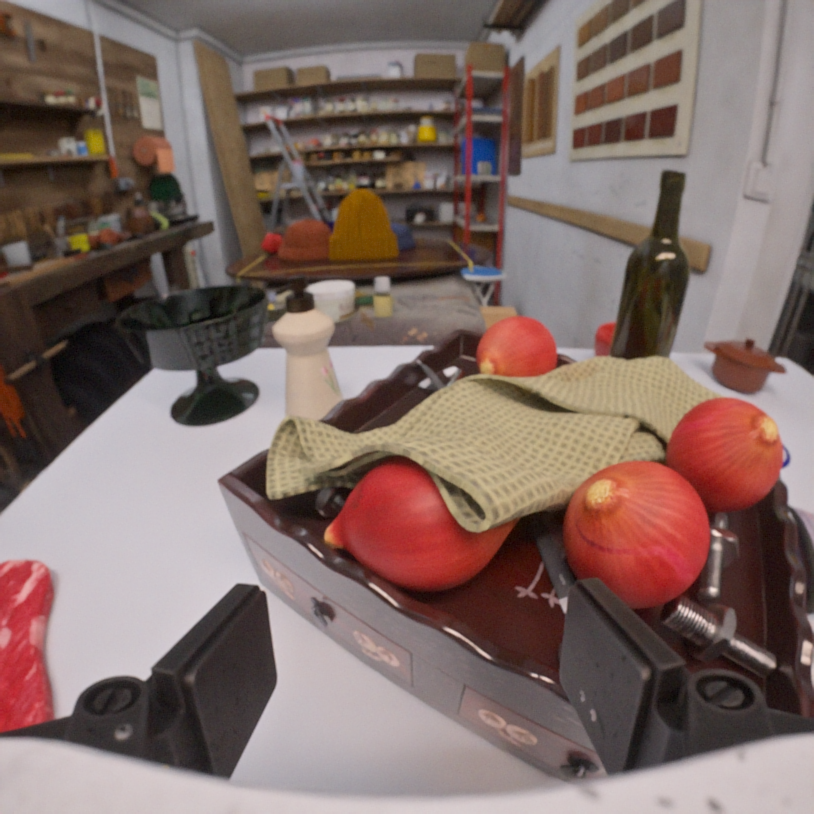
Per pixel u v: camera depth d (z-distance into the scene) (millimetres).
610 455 233
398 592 166
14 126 1296
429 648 160
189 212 3169
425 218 3954
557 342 1987
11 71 1186
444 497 155
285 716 197
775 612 148
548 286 2084
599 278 1455
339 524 187
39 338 1142
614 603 73
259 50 3186
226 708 62
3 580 233
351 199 1132
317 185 4094
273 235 1375
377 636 189
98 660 210
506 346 318
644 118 959
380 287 817
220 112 2914
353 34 3038
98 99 1748
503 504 143
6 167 1303
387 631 178
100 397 1558
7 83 1135
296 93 3466
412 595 191
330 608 209
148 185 2499
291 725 193
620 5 925
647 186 1040
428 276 1171
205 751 52
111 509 339
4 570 242
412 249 1368
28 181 1461
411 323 803
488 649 142
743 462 171
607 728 60
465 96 3220
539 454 248
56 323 1310
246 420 481
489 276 2429
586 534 153
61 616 233
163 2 1885
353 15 2606
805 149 602
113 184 2121
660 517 138
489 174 2903
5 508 1269
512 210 2752
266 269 1162
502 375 321
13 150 1328
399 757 179
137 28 1984
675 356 643
